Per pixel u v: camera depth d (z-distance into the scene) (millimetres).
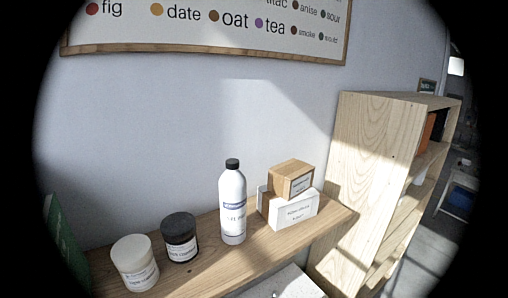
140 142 466
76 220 426
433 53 1440
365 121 753
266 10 523
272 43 569
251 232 570
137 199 504
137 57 404
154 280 400
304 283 962
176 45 424
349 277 937
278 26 561
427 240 2262
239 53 513
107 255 455
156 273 408
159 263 454
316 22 634
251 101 606
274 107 665
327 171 956
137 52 401
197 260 473
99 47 342
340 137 862
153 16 385
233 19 483
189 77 482
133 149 461
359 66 865
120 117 423
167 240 429
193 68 480
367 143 762
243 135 630
